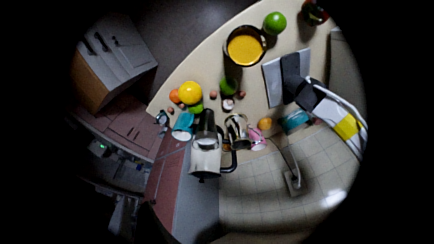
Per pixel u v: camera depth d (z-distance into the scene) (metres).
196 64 0.242
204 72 0.259
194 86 0.239
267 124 0.375
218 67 0.248
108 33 0.354
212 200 0.428
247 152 0.550
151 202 0.349
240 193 0.419
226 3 0.541
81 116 0.483
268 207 0.289
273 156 0.434
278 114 0.376
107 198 0.588
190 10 0.587
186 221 0.260
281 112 0.367
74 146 0.385
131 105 1.076
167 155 0.624
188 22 0.674
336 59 0.141
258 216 0.285
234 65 0.243
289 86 0.230
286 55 0.188
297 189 0.243
